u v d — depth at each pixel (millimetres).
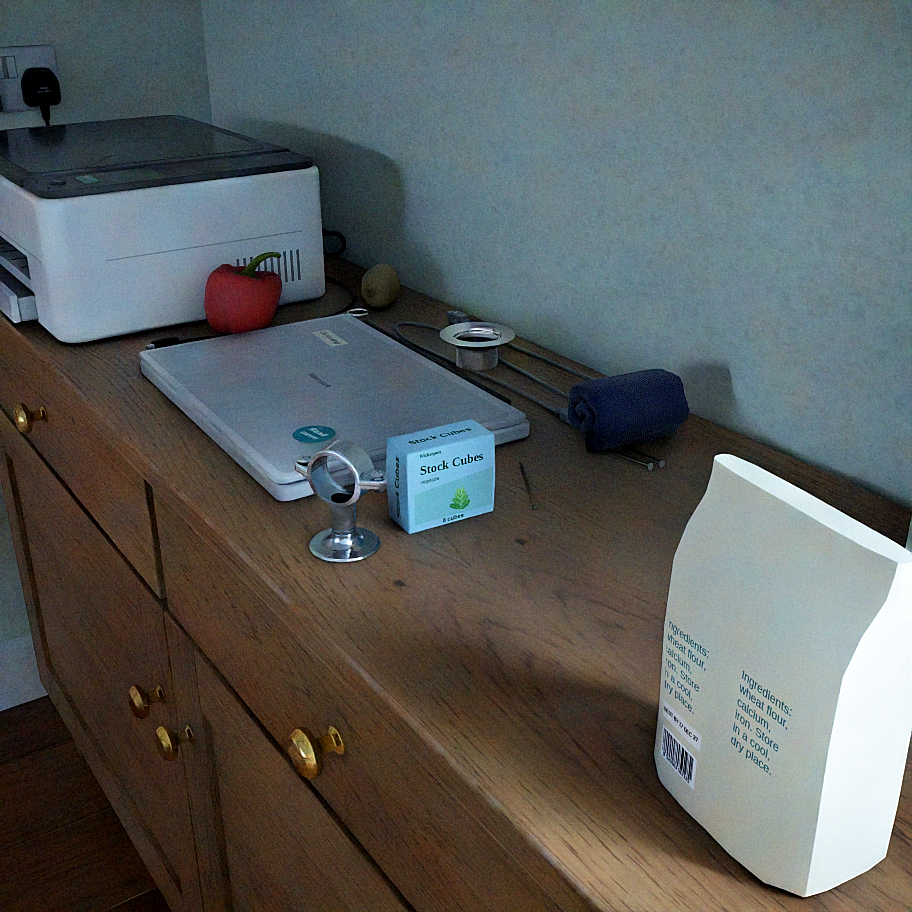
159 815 1293
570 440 933
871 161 795
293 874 916
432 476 775
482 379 1061
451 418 919
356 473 730
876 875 501
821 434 893
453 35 1171
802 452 914
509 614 694
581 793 550
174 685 1057
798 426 911
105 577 1189
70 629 1471
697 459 898
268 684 832
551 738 587
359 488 734
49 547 1453
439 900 666
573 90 1037
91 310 1140
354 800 743
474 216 1219
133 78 1659
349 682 658
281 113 1544
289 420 917
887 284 809
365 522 804
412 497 773
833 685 438
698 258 958
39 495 1382
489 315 1242
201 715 1004
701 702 504
